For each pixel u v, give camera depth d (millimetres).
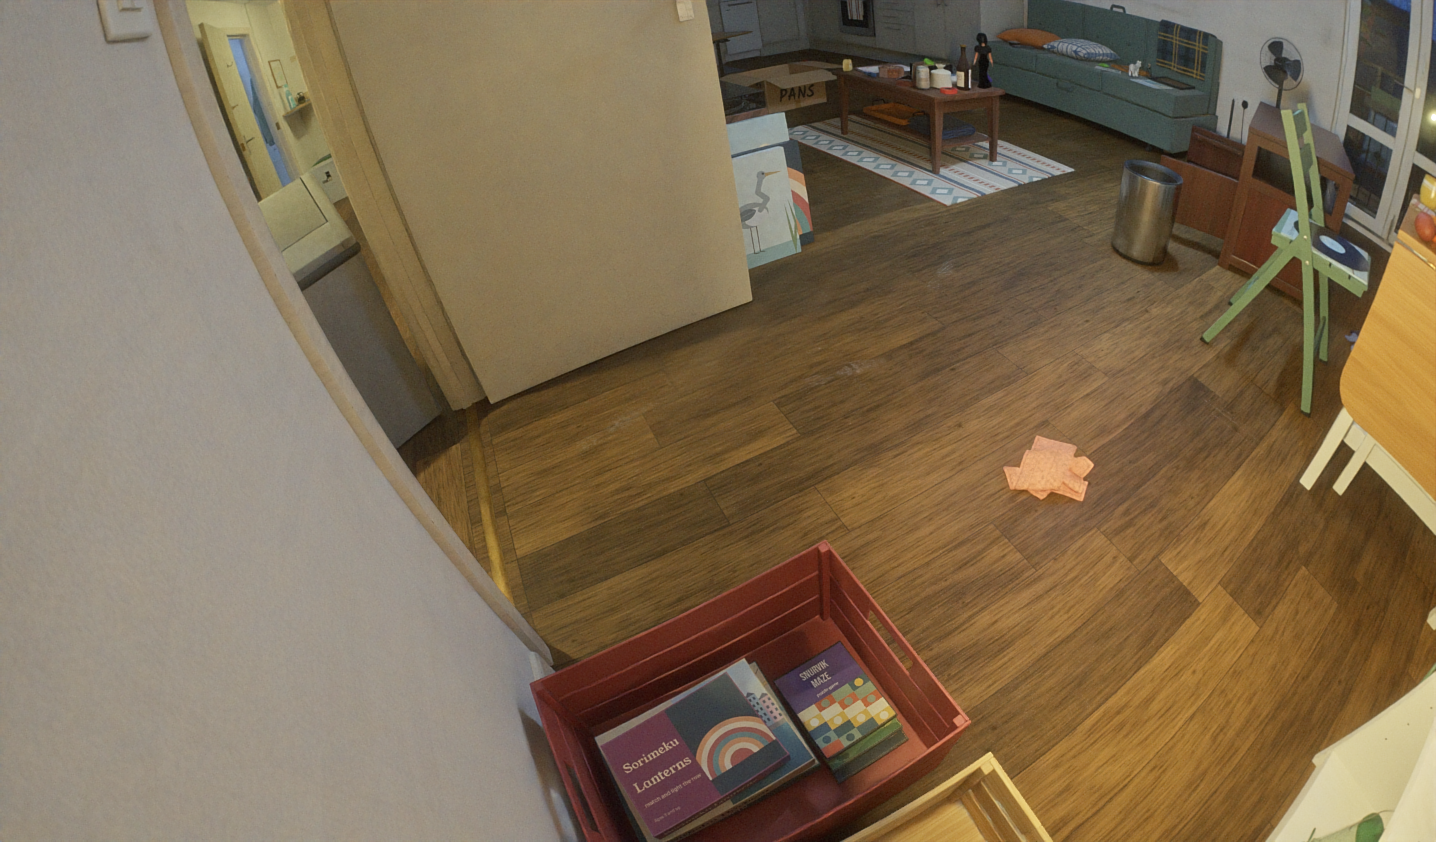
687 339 1804
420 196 1265
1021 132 3006
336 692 354
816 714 859
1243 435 1154
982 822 665
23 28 90
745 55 5825
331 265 1260
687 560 1215
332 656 374
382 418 1542
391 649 485
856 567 1139
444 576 743
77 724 108
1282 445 1093
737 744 750
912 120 2658
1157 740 728
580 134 1354
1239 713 696
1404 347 585
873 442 1378
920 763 651
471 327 1536
